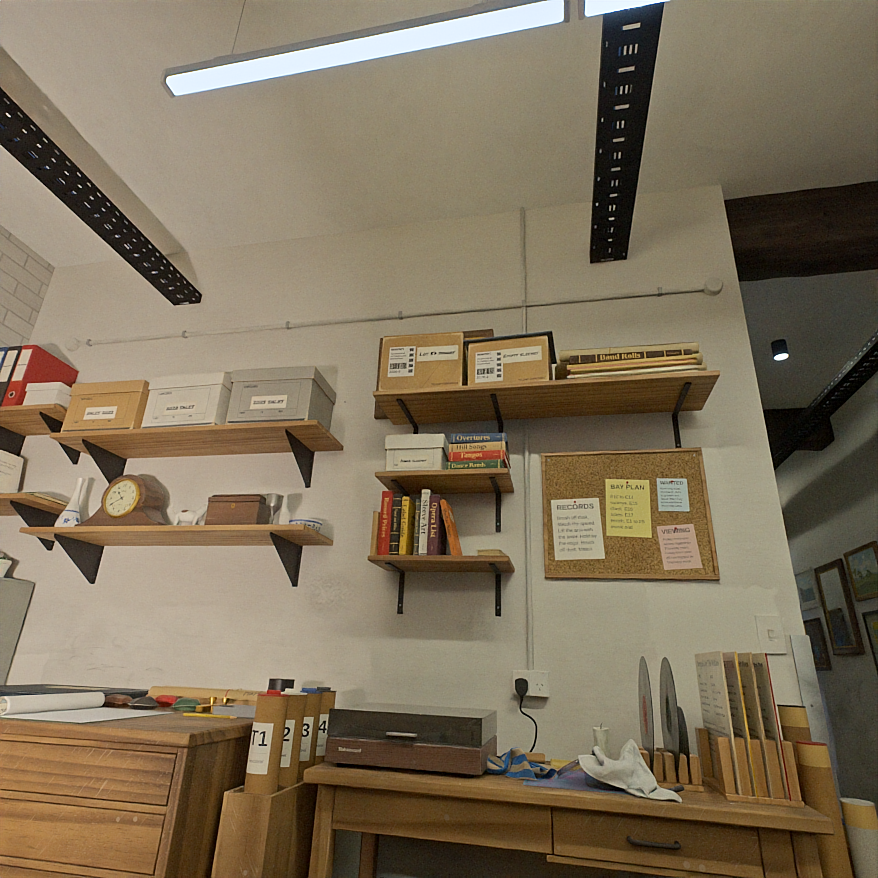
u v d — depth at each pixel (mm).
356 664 2047
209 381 2325
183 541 2281
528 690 1863
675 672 1825
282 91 2152
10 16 1948
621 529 2012
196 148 2410
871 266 2509
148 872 1190
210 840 1333
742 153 2320
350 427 2416
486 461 1981
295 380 2252
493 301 2497
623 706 1821
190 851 1263
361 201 2643
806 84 2045
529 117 2207
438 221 2734
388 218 2736
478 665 1958
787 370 3914
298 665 2090
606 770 1352
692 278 2331
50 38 2010
